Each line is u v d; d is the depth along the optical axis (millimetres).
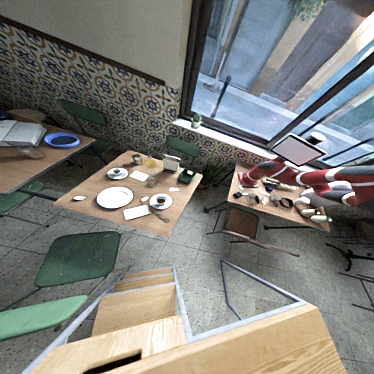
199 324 1027
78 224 1180
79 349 375
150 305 704
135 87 883
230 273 1301
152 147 1502
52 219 1148
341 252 1867
